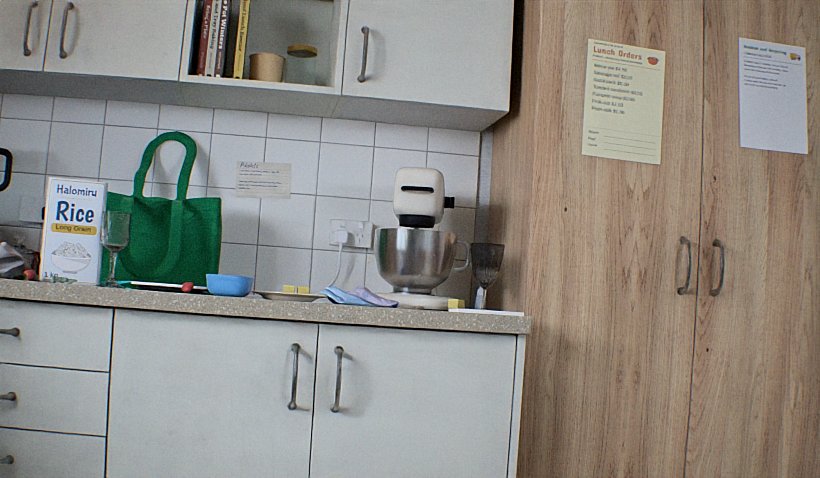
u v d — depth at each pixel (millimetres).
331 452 2131
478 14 2516
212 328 2106
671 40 2463
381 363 2161
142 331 2082
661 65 2451
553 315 2365
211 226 2441
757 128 2486
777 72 2508
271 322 2128
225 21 2459
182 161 2681
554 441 2346
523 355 2213
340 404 2141
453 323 2151
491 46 2516
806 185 2502
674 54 2462
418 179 2384
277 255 2707
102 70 2353
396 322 2131
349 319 2115
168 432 2076
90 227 2119
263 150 2719
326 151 2747
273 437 2112
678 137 2448
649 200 2424
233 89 2447
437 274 2370
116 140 2655
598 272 2390
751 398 2438
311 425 2128
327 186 2742
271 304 2091
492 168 2798
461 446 2178
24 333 2039
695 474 2401
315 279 2720
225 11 2461
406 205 2382
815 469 2459
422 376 2173
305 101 2547
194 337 2099
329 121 2754
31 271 2042
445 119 2670
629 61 2438
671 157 2441
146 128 2670
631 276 2404
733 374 2434
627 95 2431
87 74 2348
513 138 2595
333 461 2130
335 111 2655
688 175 2446
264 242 2704
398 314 2133
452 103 2490
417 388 2170
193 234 2444
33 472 2022
